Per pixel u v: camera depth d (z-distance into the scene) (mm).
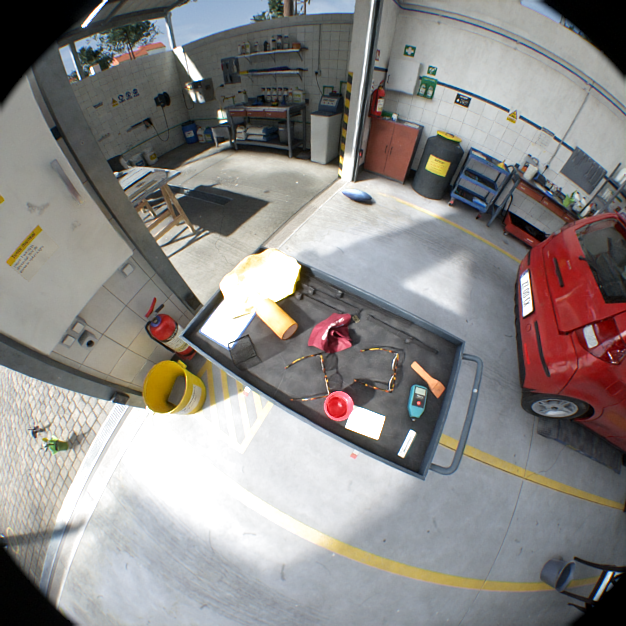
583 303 846
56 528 651
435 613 690
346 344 716
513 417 1402
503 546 902
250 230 2251
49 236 368
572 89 780
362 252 2145
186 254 2067
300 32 1681
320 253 2109
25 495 659
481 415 1421
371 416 633
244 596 776
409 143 2362
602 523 721
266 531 1032
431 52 1422
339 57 1917
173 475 1137
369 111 2155
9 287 283
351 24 1423
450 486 1182
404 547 990
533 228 2469
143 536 877
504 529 973
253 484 1175
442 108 2002
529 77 1039
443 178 2469
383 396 664
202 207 2488
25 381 1214
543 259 1357
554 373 979
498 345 1717
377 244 2218
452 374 692
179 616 588
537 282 1304
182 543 913
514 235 2457
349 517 1101
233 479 1178
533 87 1108
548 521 927
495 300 1968
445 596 760
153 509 995
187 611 630
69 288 502
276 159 3222
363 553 979
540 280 1279
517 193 2326
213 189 2716
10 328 311
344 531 1055
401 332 751
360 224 2368
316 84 2403
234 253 2077
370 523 1081
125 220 661
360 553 980
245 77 2562
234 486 1157
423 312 1841
